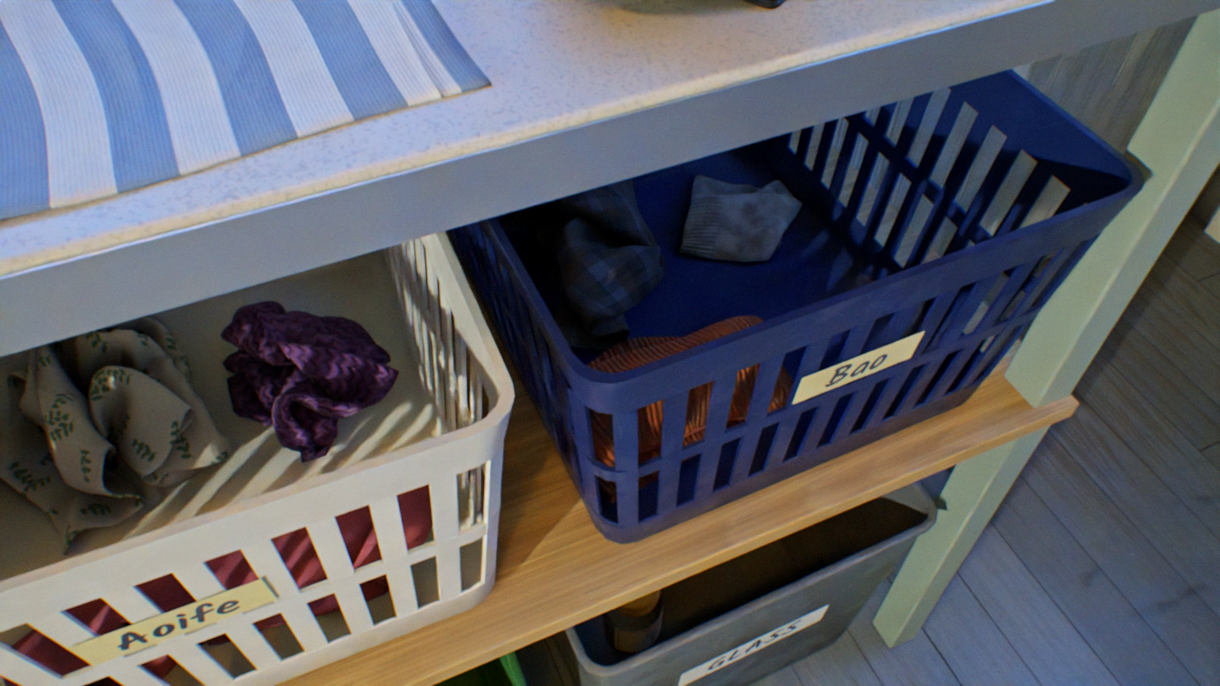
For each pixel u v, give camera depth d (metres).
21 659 0.430
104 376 0.645
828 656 1.096
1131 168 0.559
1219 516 1.223
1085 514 1.222
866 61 0.324
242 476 0.678
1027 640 1.111
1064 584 1.158
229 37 0.315
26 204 0.257
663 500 0.604
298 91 0.294
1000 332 0.633
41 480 0.667
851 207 0.814
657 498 0.603
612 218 0.766
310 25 0.320
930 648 1.103
